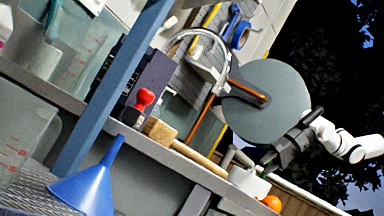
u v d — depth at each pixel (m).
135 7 2.433
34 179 1.306
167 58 1.799
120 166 1.671
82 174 1.265
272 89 3.363
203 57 3.075
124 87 1.629
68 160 1.592
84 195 1.241
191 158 1.984
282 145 3.026
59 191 1.243
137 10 2.455
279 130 3.324
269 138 3.327
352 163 3.289
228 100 3.392
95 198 1.246
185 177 1.639
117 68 1.607
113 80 1.604
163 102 3.009
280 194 12.280
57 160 1.596
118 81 1.601
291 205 12.222
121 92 1.628
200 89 3.218
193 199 1.599
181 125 3.306
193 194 1.601
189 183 1.635
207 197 1.594
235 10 3.057
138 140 1.639
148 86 1.788
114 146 1.277
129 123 1.701
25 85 1.713
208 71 2.887
